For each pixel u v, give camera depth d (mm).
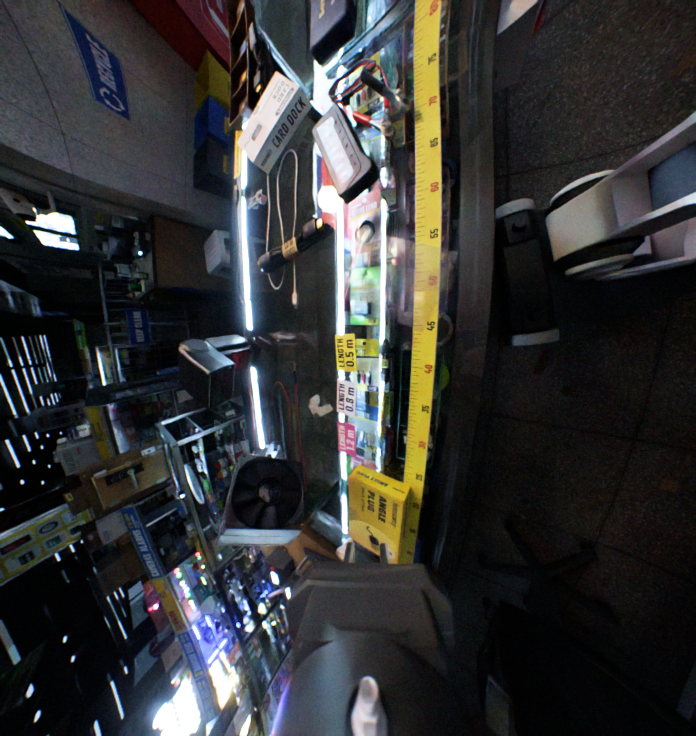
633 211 250
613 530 741
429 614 97
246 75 303
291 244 284
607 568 764
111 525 1854
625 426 692
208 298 2529
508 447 962
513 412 932
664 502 646
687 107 514
